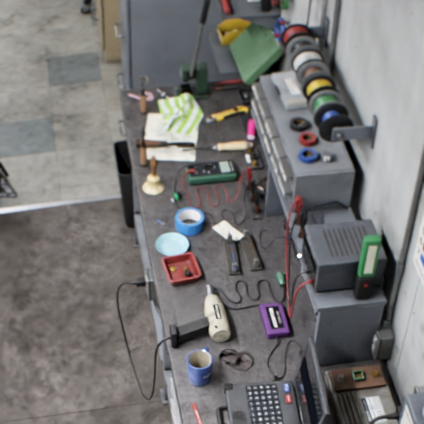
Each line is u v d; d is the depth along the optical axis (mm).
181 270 3656
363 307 3221
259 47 4256
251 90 4284
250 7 4151
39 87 5710
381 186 3221
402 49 2808
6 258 4896
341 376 3317
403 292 3167
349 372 3353
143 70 4695
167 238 3740
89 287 4801
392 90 2959
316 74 3294
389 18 2865
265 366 3424
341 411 3274
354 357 3426
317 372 3103
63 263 4886
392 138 3036
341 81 3467
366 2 3044
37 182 5221
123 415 4384
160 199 3875
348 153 3529
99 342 4611
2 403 4395
